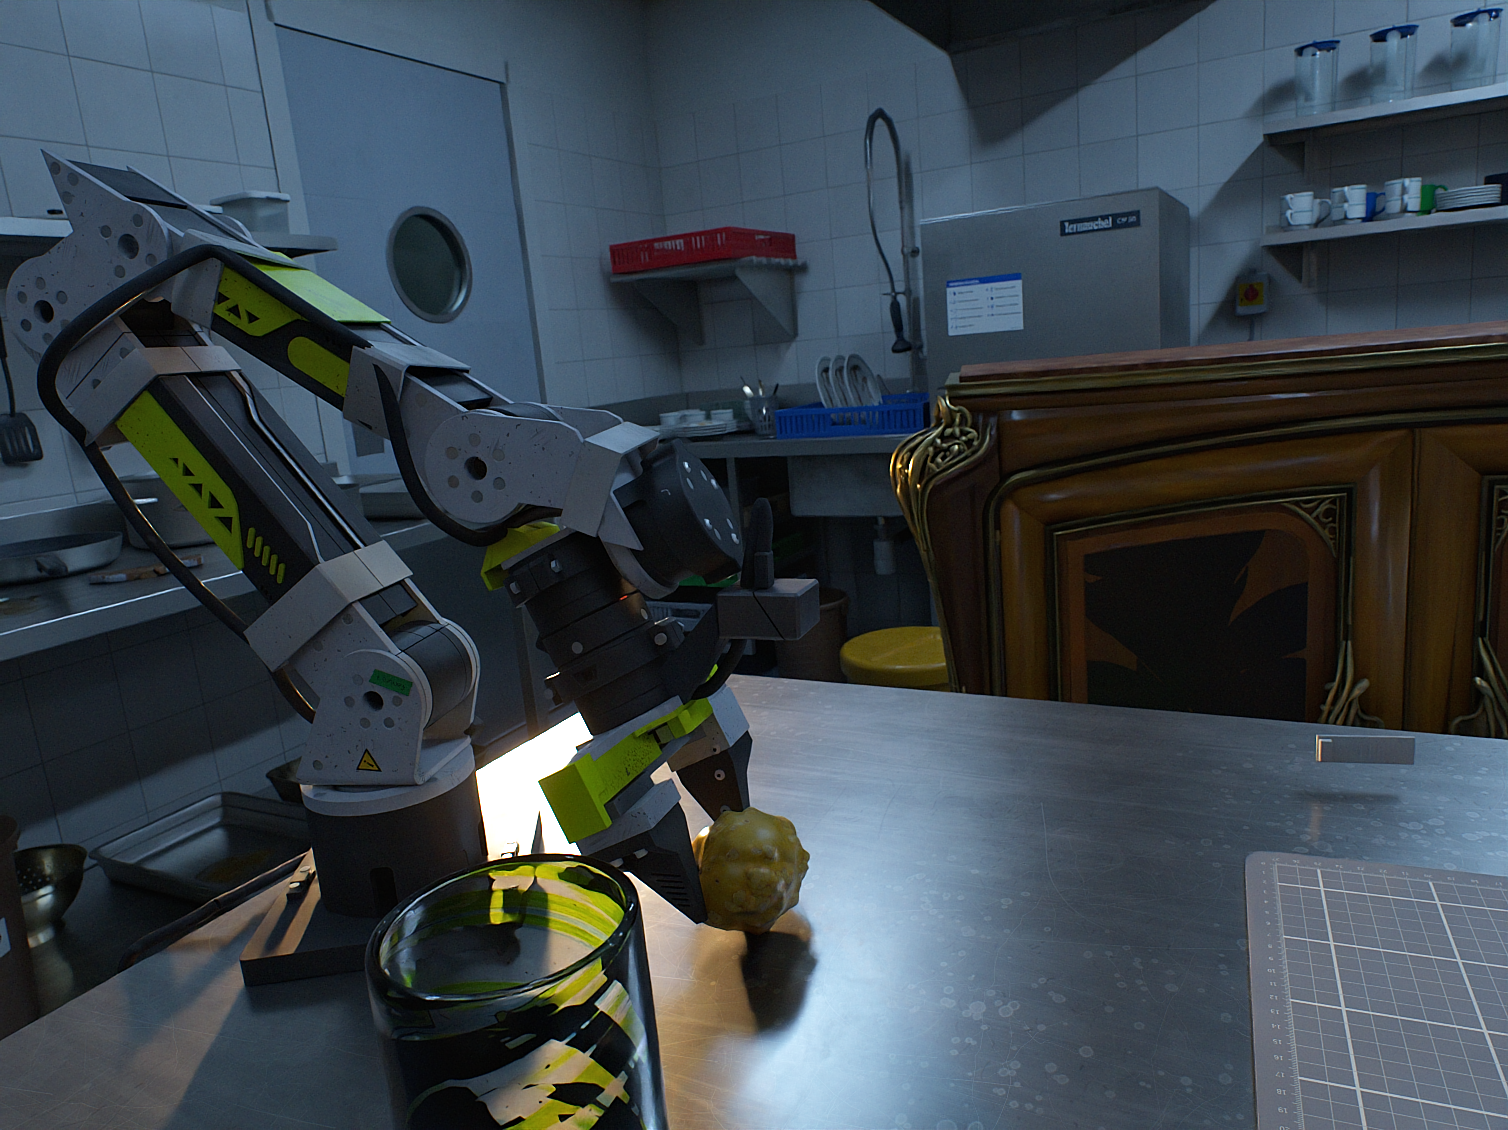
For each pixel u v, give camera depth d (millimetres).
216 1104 442
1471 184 2879
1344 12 2929
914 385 3668
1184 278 3096
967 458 1474
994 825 626
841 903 555
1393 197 2797
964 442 1477
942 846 606
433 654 557
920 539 1513
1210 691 1473
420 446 507
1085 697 1538
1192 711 1488
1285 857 555
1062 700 1546
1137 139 3250
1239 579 1428
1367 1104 382
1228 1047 421
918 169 3594
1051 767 699
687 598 4106
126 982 542
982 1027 447
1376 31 2904
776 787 707
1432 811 595
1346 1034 419
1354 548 1373
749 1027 461
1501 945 466
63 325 527
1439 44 2844
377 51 2857
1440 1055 403
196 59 2390
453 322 3116
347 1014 497
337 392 504
